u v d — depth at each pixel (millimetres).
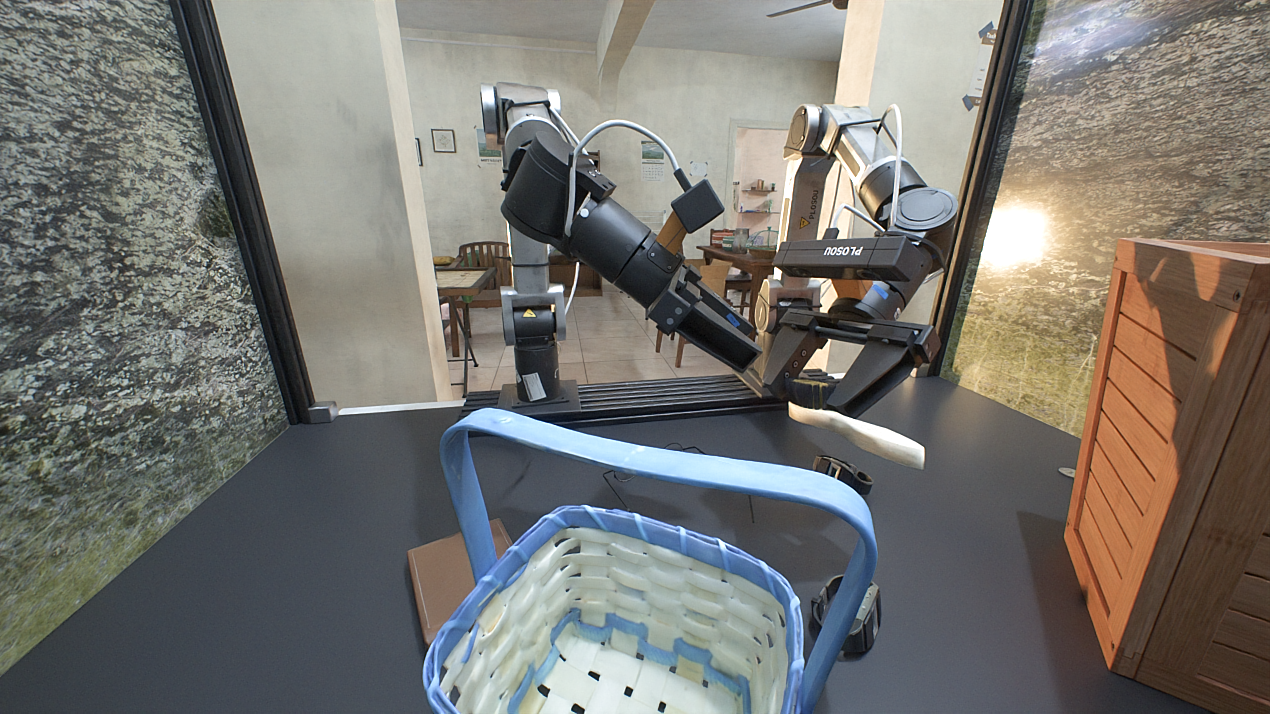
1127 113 606
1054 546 463
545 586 315
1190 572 289
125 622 368
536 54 4870
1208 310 271
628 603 329
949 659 346
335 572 420
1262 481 255
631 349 3557
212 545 452
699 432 687
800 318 449
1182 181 558
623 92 5152
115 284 429
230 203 584
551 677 319
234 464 572
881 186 468
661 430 692
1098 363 430
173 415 486
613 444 206
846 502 167
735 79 5333
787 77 5437
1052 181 701
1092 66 641
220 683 323
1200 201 543
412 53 4659
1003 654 350
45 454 363
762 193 8566
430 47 4672
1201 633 297
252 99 876
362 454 617
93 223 412
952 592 406
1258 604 279
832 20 4279
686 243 5878
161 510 464
